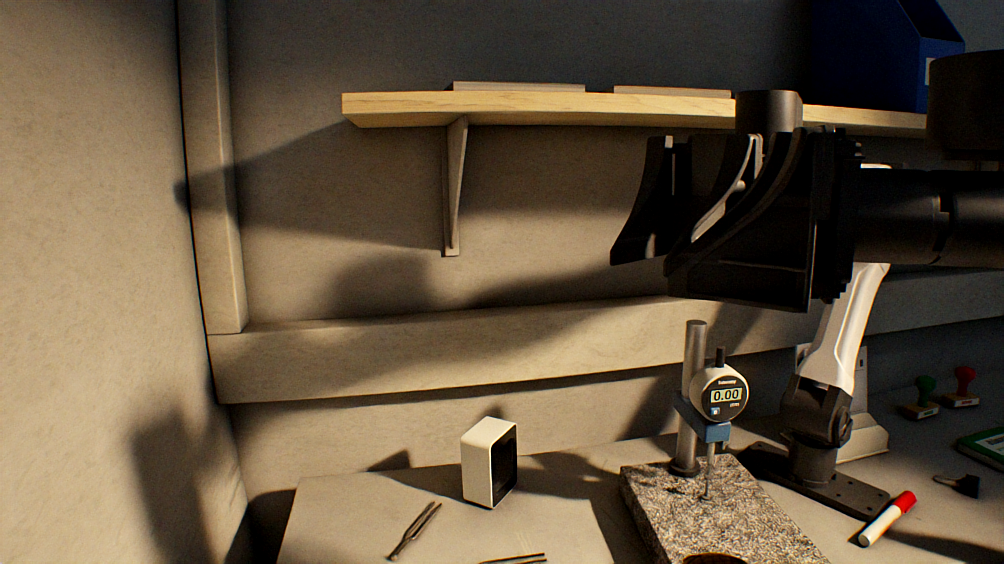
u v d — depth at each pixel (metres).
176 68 0.589
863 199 0.273
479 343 0.740
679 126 0.768
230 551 0.663
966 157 0.263
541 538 0.600
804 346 0.786
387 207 0.728
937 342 1.013
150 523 0.465
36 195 0.340
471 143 0.737
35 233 0.338
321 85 0.679
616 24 0.748
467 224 0.756
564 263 0.798
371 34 0.681
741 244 0.296
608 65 0.757
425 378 0.733
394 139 0.713
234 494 0.709
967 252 0.264
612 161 0.785
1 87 0.309
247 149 0.674
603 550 0.576
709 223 0.382
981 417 0.813
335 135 0.696
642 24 0.756
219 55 0.608
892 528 0.572
